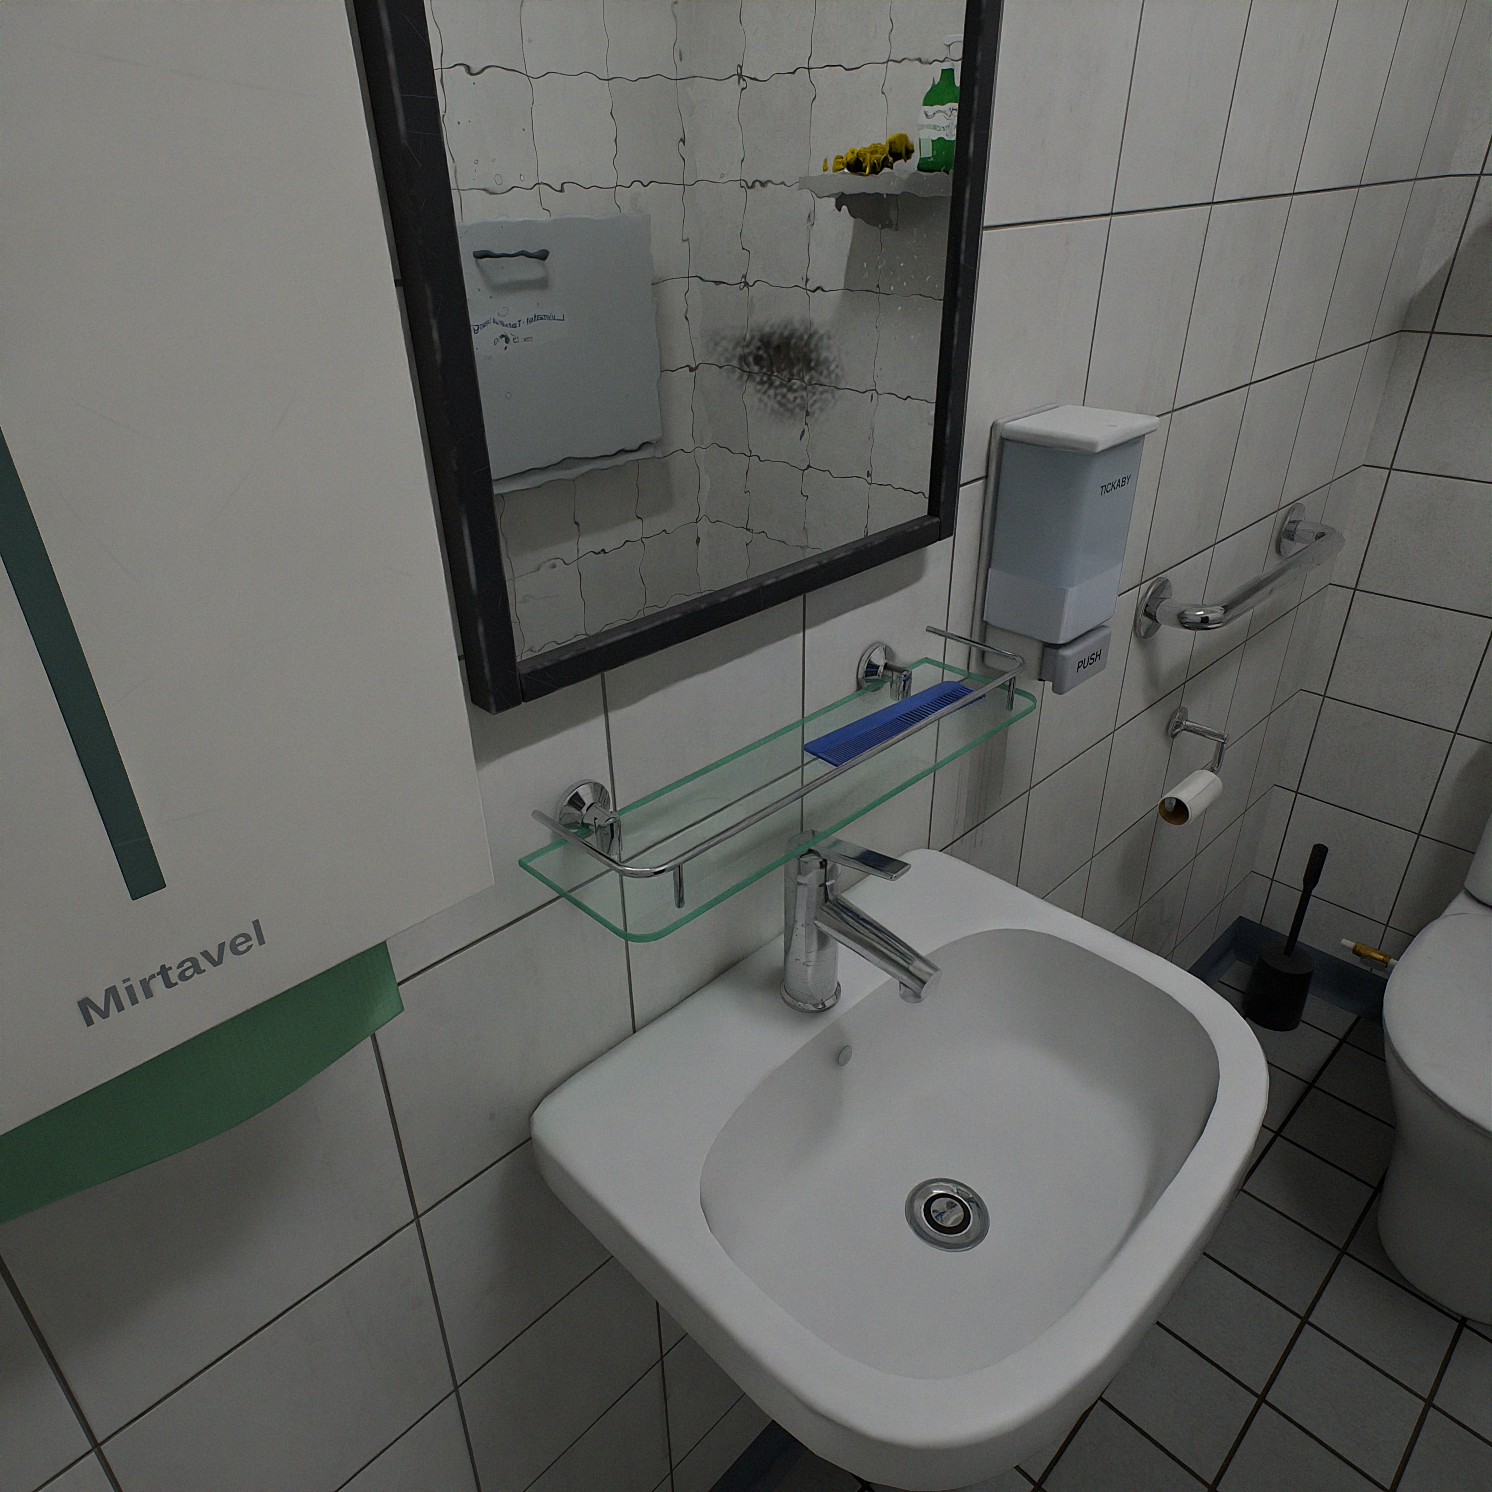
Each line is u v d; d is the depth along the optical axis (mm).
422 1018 688
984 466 940
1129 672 1331
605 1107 779
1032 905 982
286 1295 687
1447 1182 1400
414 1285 769
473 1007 717
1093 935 943
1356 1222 1644
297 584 399
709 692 780
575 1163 737
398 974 662
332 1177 680
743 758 835
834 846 790
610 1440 1044
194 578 372
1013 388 931
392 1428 805
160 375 345
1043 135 841
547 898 732
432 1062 708
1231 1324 1504
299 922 448
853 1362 616
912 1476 591
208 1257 634
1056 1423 612
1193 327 1135
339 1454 773
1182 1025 872
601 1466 1048
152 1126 496
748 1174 814
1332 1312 1520
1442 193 1528
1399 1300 1536
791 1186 859
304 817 433
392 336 393
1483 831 1630
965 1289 800
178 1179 601
